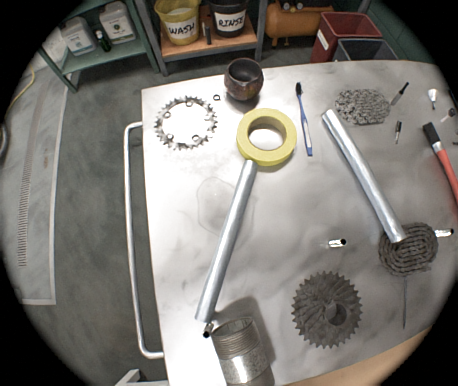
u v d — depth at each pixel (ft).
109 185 4.360
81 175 4.435
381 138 1.455
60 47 5.136
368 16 4.119
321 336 1.071
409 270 1.171
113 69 5.314
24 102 5.139
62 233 4.070
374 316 1.124
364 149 1.429
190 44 4.676
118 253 3.961
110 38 4.478
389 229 1.179
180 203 1.332
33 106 5.063
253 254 1.240
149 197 1.345
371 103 1.522
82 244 4.008
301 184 1.360
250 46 4.795
